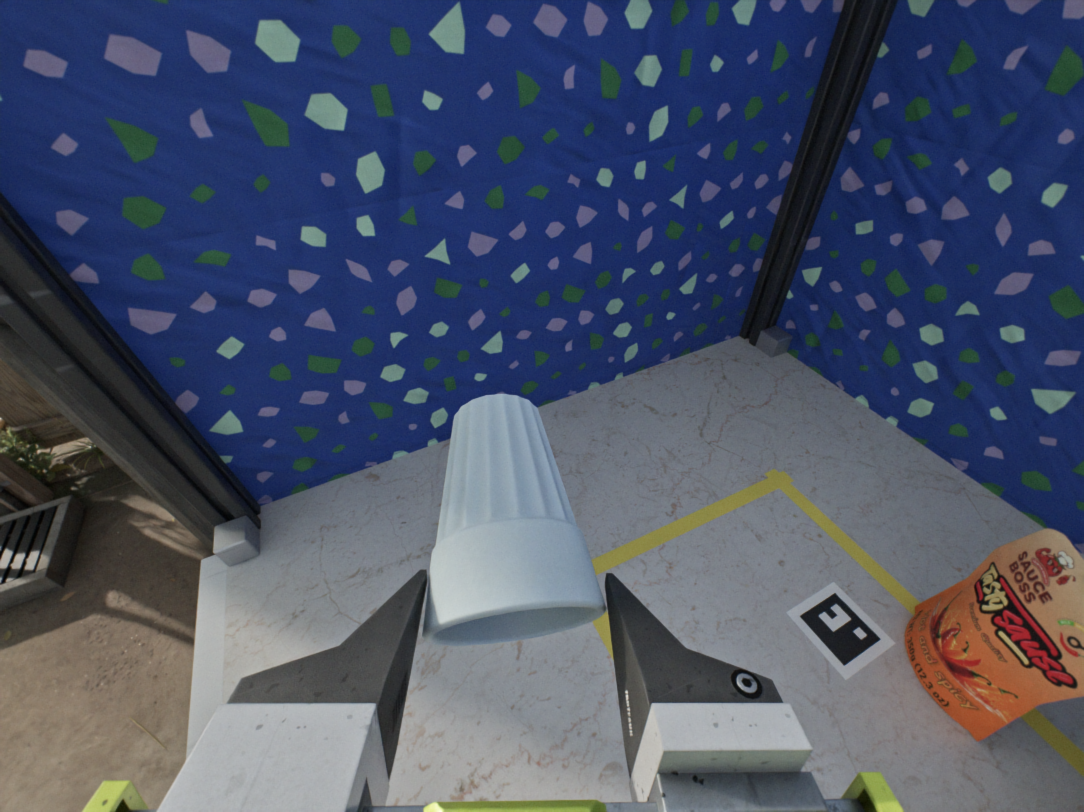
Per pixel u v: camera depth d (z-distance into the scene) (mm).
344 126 398
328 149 403
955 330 570
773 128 597
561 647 474
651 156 545
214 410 505
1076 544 530
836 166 635
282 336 487
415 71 395
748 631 479
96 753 1058
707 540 556
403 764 408
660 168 561
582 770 401
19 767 1044
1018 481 562
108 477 1654
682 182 588
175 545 1443
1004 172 482
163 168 363
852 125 600
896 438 663
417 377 596
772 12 501
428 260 505
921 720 419
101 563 1406
